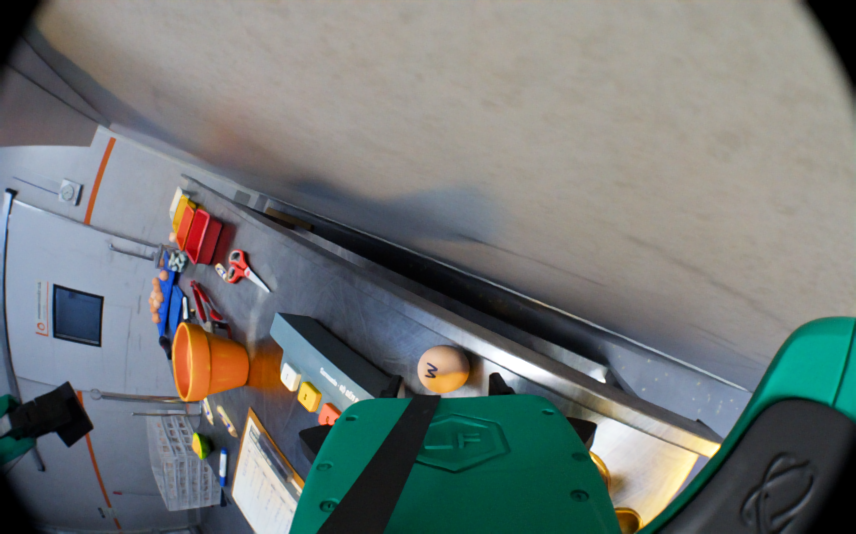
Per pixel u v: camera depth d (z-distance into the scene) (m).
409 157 0.114
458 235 0.266
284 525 0.367
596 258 0.135
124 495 1.348
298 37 0.051
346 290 0.386
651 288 0.132
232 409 0.502
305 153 0.174
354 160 0.150
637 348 0.864
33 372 0.650
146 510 1.569
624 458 0.186
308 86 0.077
